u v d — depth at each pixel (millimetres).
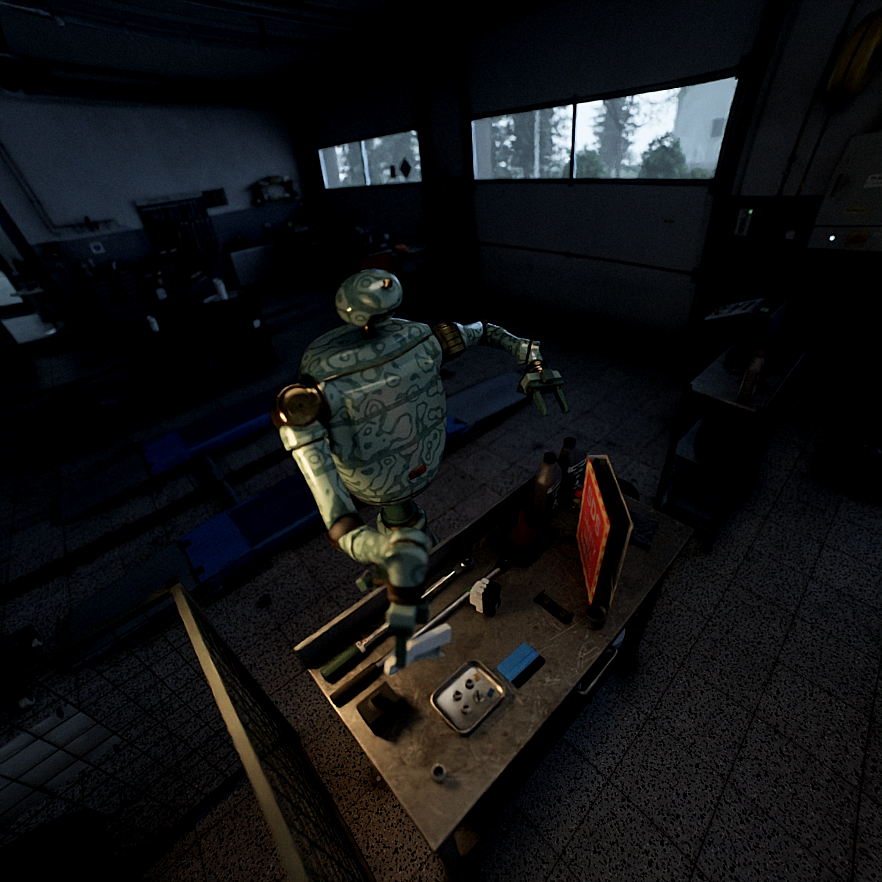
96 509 2937
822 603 1898
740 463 1874
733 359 2132
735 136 3168
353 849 1271
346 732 1642
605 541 952
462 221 5792
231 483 3196
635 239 4157
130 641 2033
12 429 4154
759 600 1947
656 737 1526
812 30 2748
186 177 6718
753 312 2403
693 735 1517
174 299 6930
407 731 882
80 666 1941
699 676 1693
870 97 2690
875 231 2791
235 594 2251
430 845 717
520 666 981
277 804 639
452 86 4922
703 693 1636
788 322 3511
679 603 1989
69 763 1030
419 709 920
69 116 5617
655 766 1450
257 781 667
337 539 956
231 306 4134
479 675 971
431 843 719
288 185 7864
